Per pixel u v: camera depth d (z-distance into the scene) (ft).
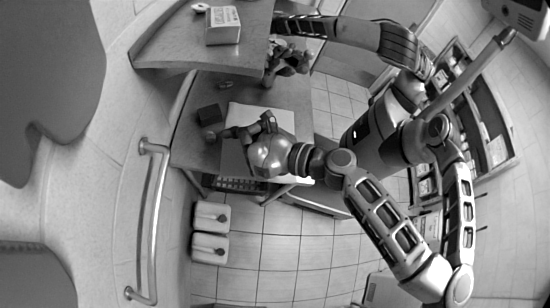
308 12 3.631
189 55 0.951
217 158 2.052
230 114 2.251
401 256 0.716
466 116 3.558
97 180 0.749
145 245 1.422
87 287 0.381
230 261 4.042
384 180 5.699
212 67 0.981
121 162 1.036
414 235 0.759
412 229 0.788
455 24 2.084
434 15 2.461
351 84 7.159
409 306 2.019
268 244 4.372
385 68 5.961
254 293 3.784
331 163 1.275
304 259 4.347
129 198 1.175
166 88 1.633
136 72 1.002
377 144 2.286
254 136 1.812
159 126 1.673
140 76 1.076
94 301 0.373
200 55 0.962
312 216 4.834
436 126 1.263
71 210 0.469
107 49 0.594
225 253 3.364
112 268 0.750
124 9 0.548
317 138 4.655
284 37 3.129
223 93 2.383
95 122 0.683
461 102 3.479
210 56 0.970
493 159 1.714
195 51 0.971
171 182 2.294
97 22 0.396
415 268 0.612
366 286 4.163
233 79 2.501
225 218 3.554
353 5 3.892
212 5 1.245
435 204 4.995
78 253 0.433
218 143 2.118
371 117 2.370
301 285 4.037
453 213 0.769
